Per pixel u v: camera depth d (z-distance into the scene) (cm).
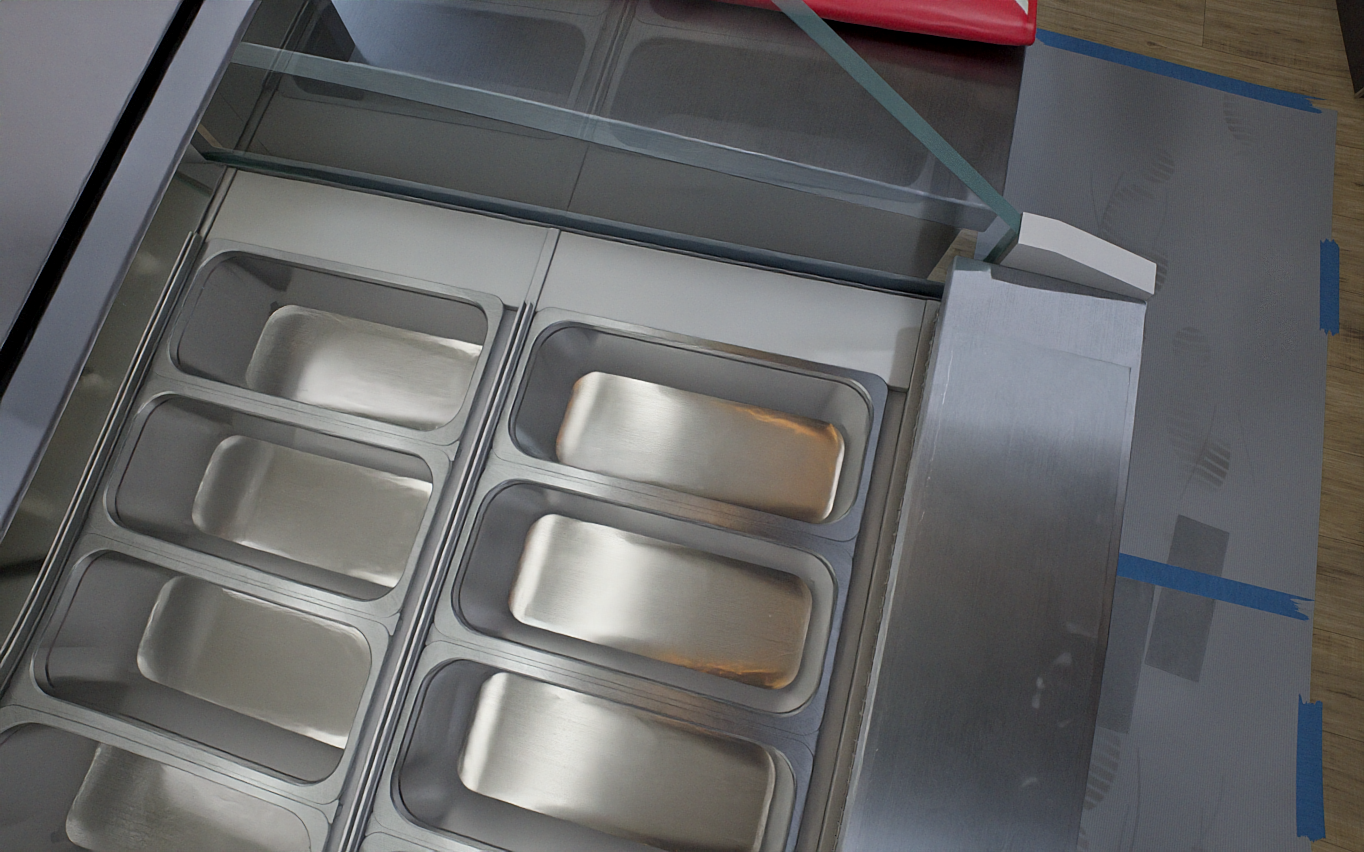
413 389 93.7
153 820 82.1
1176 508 160.8
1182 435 164.9
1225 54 190.8
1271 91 188.0
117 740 73.1
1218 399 167.0
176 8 28.7
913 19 71.0
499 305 82.6
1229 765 147.7
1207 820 145.1
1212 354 169.7
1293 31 192.9
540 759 80.7
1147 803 145.8
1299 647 153.6
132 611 86.3
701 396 90.2
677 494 75.3
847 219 76.1
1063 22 192.3
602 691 70.8
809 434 88.0
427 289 84.0
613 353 86.8
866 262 83.0
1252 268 175.3
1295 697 151.1
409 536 88.7
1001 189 69.4
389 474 90.8
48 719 74.2
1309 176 181.9
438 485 77.6
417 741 73.6
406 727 71.4
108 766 84.1
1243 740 148.9
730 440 88.6
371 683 72.7
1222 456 163.8
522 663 72.1
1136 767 147.5
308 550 89.2
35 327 27.4
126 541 79.0
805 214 77.1
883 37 73.4
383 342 95.8
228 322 92.6
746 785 78.4
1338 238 177.9
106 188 28.9
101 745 84.7
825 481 86.3
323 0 65.8
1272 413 166.4
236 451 93.5
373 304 92.0
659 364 86.3
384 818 69.2
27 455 27.1
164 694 84.1
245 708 84.7
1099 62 189.1
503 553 83.6
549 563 86.4
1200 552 158.5
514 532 85.2
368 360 95.3
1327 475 163.1
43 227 25.9
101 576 81.7
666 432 89.5
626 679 70.9
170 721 76.8
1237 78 189.0
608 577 85.4
